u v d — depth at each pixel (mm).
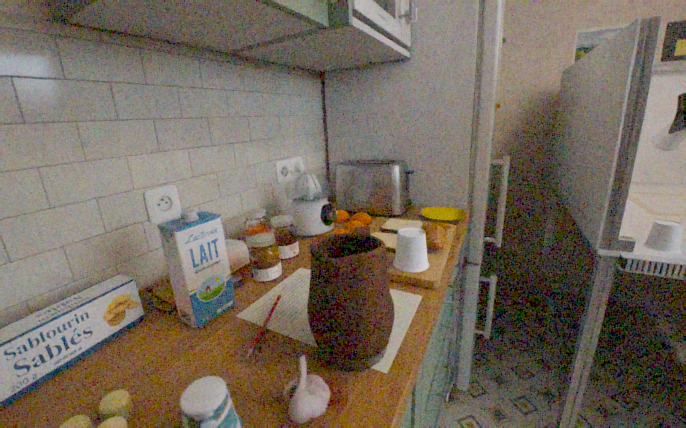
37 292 505
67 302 459
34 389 401
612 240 811
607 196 792
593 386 1305
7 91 451
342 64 1084
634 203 1205
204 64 759
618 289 1854
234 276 670
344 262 357
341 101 1222
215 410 301
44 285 513
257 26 614
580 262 1924
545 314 1512
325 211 905
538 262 2053
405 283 621
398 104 1110
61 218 528
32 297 500
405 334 477
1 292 464
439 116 1050
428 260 674
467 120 1009
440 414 1134
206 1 475
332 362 414
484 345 1607
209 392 314
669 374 1321
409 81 1069
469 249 1122
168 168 701
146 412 363
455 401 1296
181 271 488
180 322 539
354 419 343
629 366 1389
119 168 608
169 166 703
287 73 1051
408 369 409
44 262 511
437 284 594
